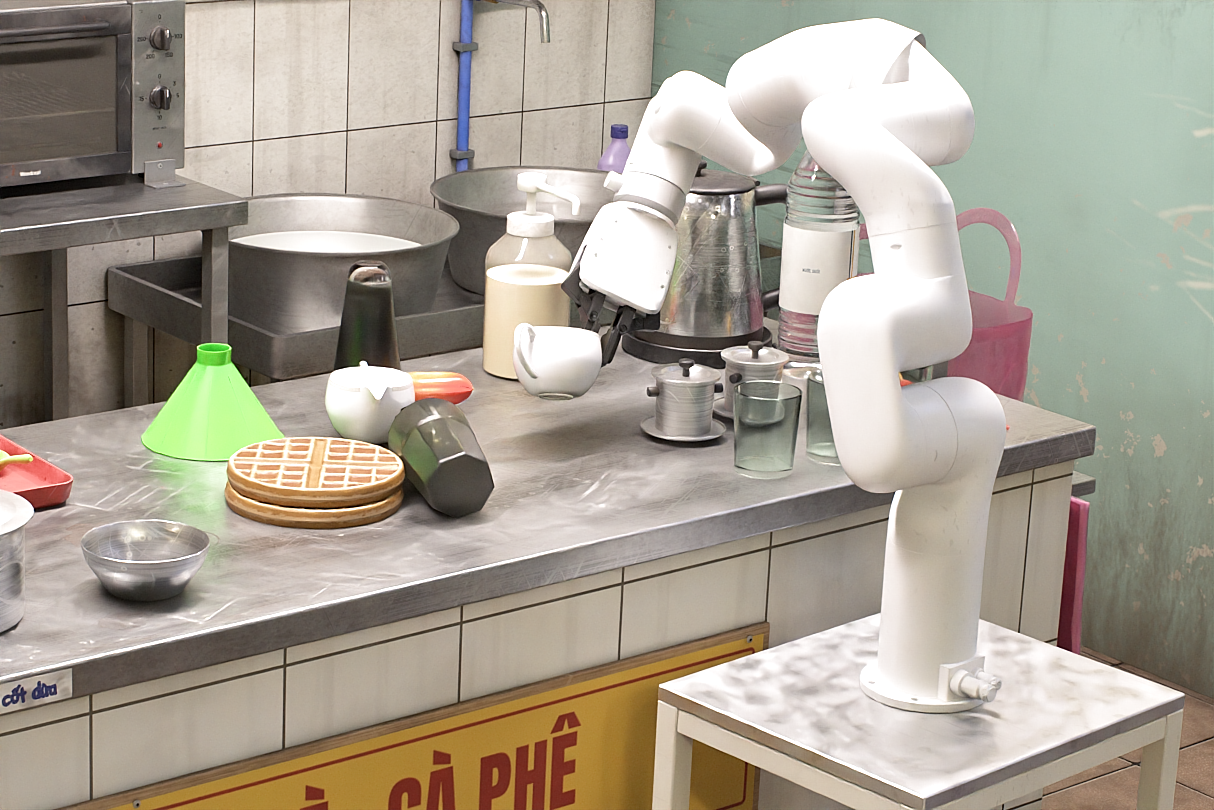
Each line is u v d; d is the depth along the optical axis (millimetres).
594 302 3143
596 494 2985
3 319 4905
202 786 2621
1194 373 4783
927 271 2755
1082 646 5060
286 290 4783
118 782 2571
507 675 2841
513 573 2785
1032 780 2745
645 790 2993
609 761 2949
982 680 2808
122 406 5101
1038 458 3252
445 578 2732
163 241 5072
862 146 2756
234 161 5126
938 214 2760
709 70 5578
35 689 2466
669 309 3459
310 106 5201
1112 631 5003
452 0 5347
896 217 2756
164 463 3016
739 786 3084
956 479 2783
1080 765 2797
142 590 2616
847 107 2779
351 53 5230
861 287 2718
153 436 3064
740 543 3006
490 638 2814
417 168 5390
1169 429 4841
